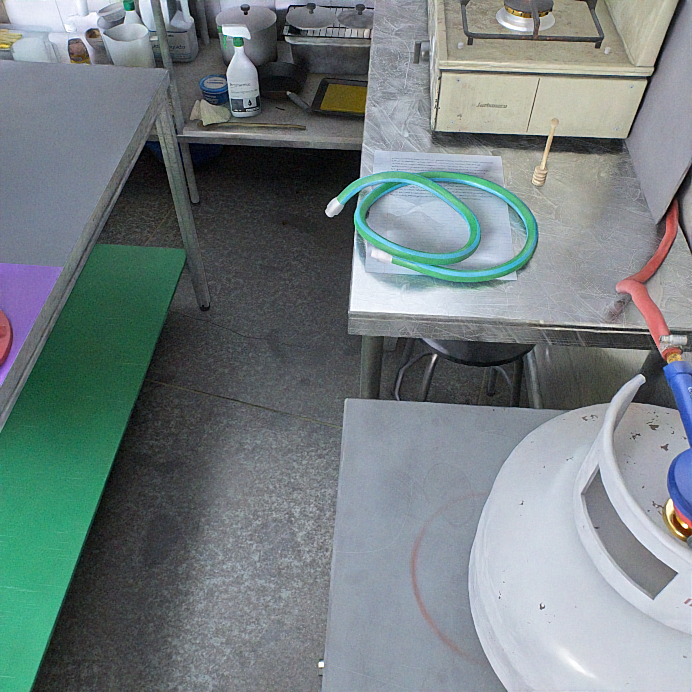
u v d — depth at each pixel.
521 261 0.925
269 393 1.917
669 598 0.476
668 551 0.446
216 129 2.214
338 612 0.752
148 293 1.853
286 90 2.291
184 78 2.429
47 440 1.542
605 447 0.488
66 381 1.652
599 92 1.063
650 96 1.060
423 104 1.220
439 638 0.735
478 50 1.072
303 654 1.460
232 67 2.139
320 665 0.800
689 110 0.930
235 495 1.707
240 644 1.473
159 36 2.000
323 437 1.822
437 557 0.795
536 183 1.061
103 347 1.725
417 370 1.975
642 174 1.062
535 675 0.558
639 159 1.079
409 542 0.806
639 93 1.060
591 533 0.523
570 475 0.584
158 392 1.916
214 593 1.545
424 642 0.732
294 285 2.204
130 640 1.477
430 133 1.158
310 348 2.028
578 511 0.547
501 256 0.953
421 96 1.238
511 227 0.996
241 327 2.081
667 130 0.991
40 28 2.654
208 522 1.659
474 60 1.038
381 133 1.157
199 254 1.969
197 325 2.085
